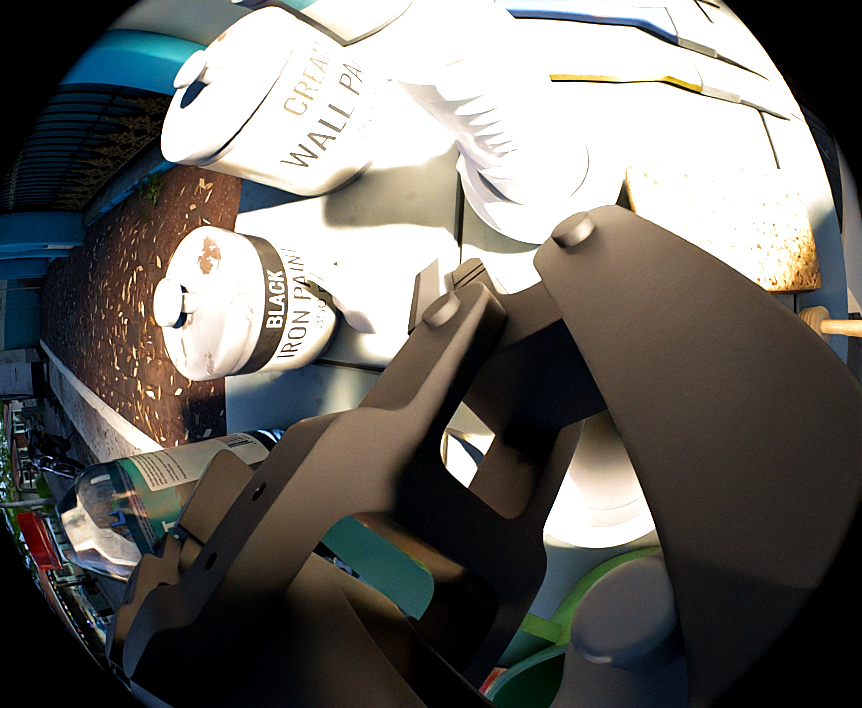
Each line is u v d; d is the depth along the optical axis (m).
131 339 1.235
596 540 0.072
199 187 0.994
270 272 0.206
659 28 0.142
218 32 0.368
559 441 0.052
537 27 0.191
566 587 0.204
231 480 0.111
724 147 0.151
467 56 0.108
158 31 0.283
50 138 0.556
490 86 0.084
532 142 0.120
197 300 0.199
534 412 0.051
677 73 0.145
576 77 0.181
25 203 1.002
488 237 0.218
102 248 1.465
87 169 1.019
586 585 0.174
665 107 0.165
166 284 0.178
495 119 0.100
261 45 0.139
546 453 0.050
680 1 0.128
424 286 0.077
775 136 0.128
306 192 0.253
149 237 1.159
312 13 0.198
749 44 0.100
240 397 0.312
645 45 0.160
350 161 0.231
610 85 0.178
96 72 0.252
